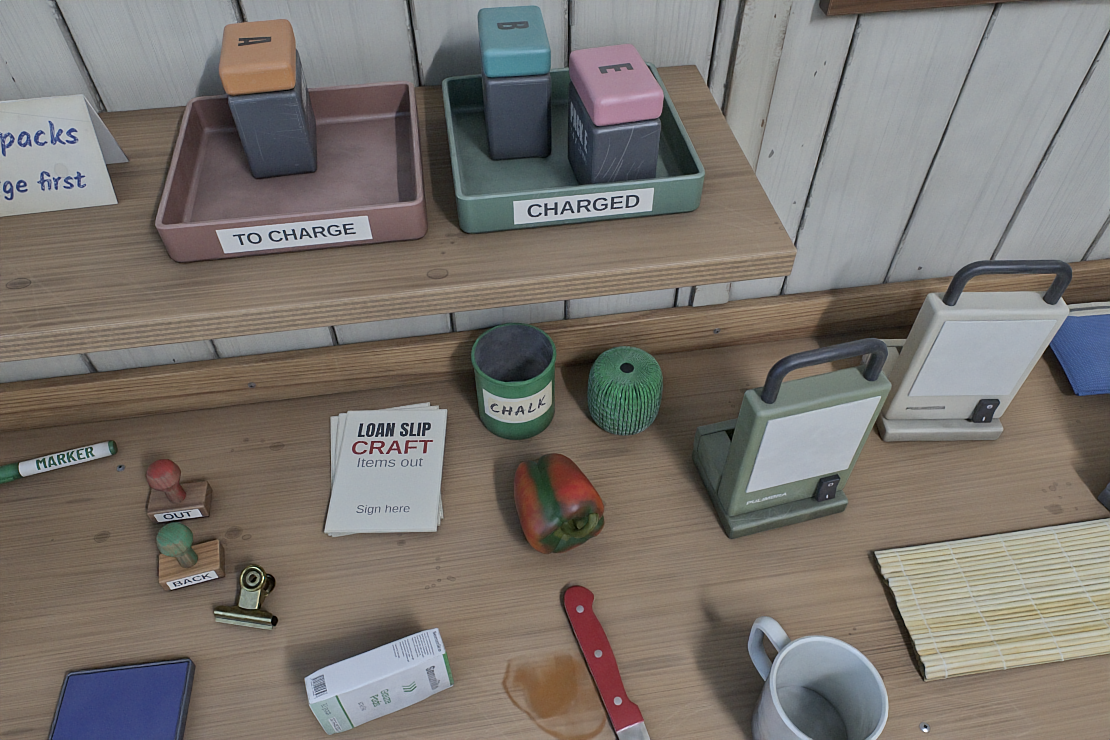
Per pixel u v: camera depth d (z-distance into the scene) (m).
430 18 0.612
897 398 0.802
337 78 0.635
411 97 0.580
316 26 0.603
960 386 0.786
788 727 0.561
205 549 0.730
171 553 0.686
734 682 0.673
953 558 0.739
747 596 0.723
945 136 0.773
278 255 0.512
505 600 0.721
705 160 0.581
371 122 0.606
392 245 0.519
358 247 0.517
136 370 0.821
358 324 0.831
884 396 0.666
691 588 0.728
